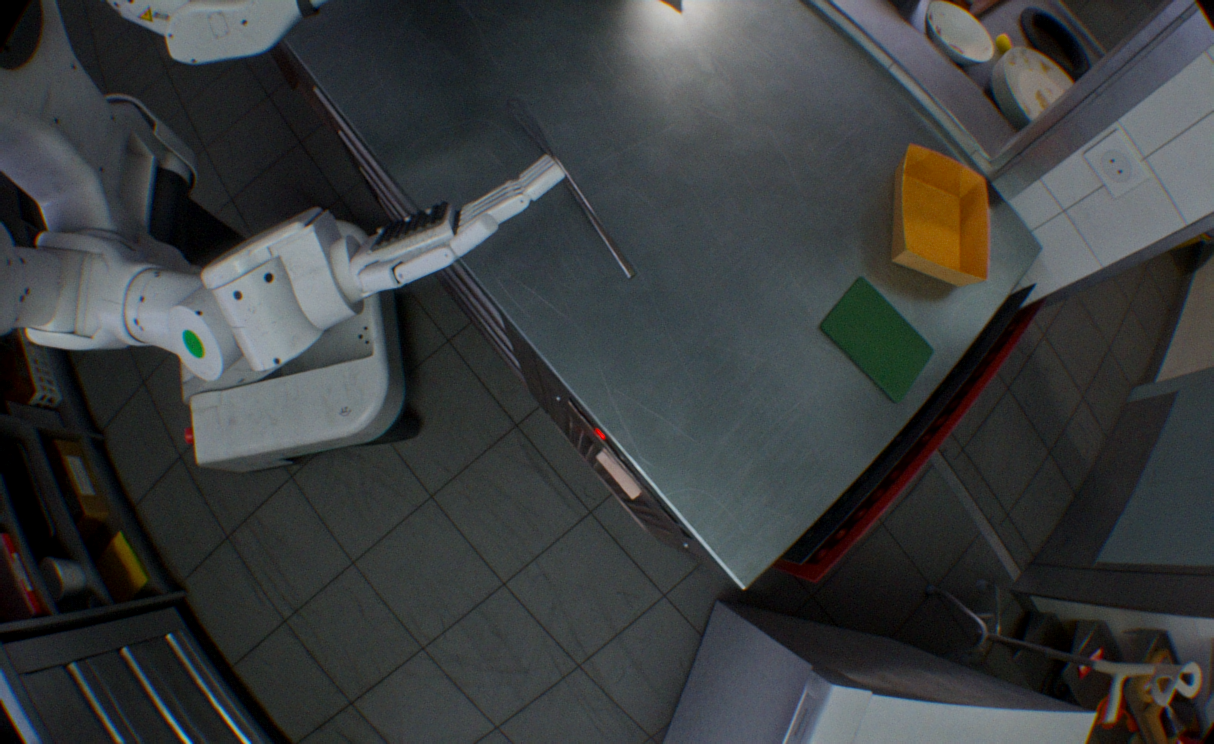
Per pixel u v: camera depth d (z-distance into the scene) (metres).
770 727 0.887
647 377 0.732
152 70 1.755
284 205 1.681
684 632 1.542
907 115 0.842
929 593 1.577
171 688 1.065
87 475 1.301
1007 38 0.925
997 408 1.728
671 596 1.558
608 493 1.598
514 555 1.550
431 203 0.754
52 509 1.071
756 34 0.847
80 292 0.468
